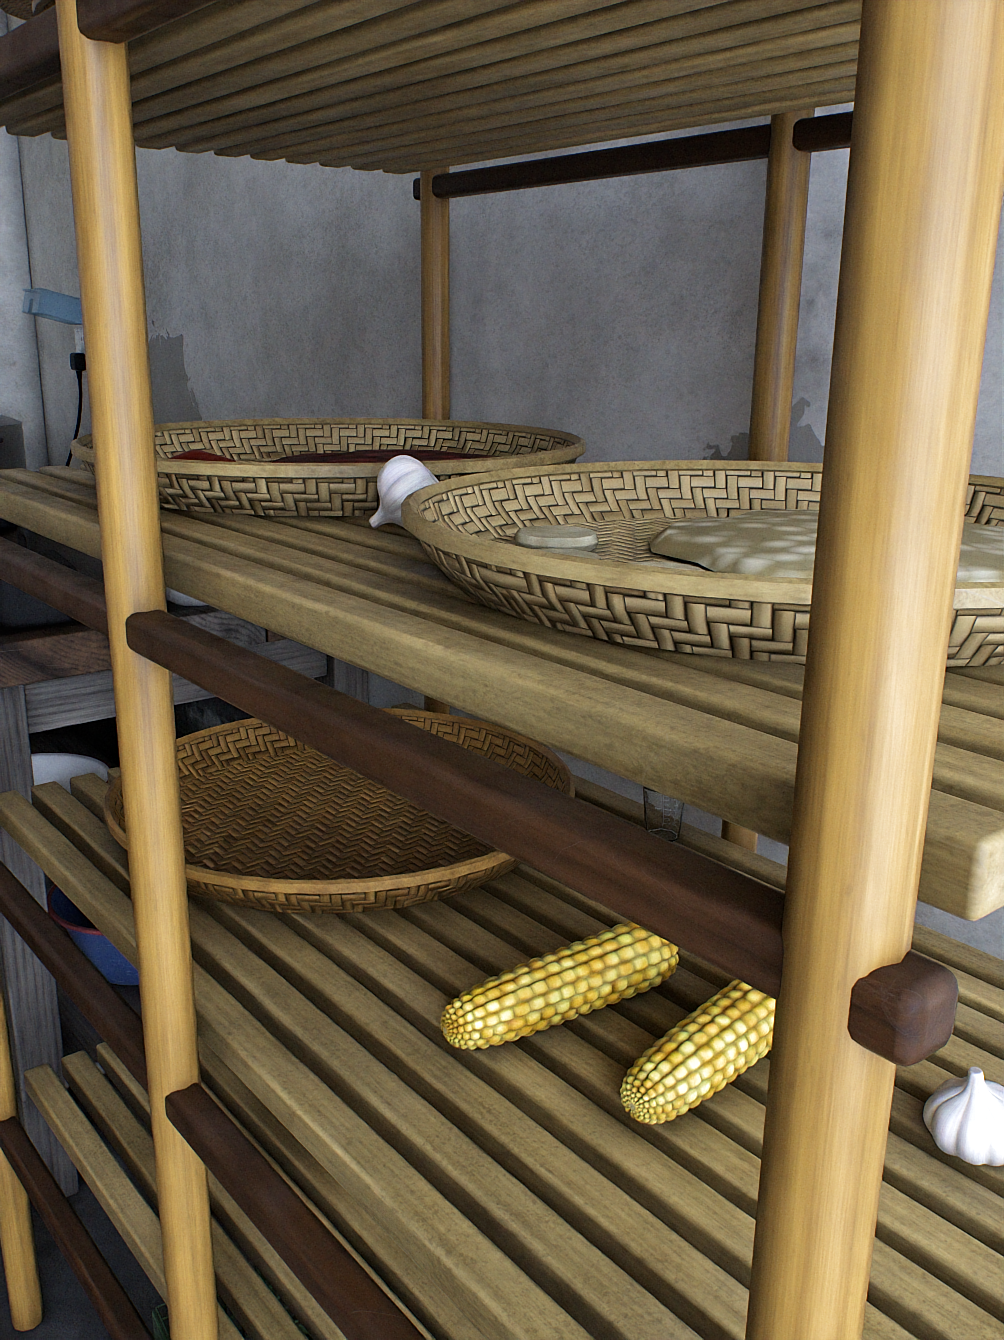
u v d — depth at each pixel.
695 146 1.003
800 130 0.920
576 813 0.400
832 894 0.301
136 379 0.640
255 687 0.554
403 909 0.961
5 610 1.303
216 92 0.846
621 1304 0.566
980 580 0.604
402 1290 0.992
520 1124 0.693
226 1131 0.724
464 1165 0.659
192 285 1.951
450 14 0.629
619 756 0.426
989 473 0.924
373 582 0.632
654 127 0.978
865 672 0.283
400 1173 0.652
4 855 1.340
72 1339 1.286
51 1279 1.367
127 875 1.004
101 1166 1.117
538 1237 0.607
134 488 0.653
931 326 0.259
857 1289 0.337
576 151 1.214
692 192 1.106
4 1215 1.252
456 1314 0.954
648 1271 0.593
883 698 0.284
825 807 0.298
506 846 0.416
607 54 0.717
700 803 0.398
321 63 0.750
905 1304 0.569
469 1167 0.657
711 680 0.462
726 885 0.349
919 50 0.245
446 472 0.841
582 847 0.384
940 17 0.243
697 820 1.241
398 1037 0.777
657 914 0.360
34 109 0.919
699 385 1.139
